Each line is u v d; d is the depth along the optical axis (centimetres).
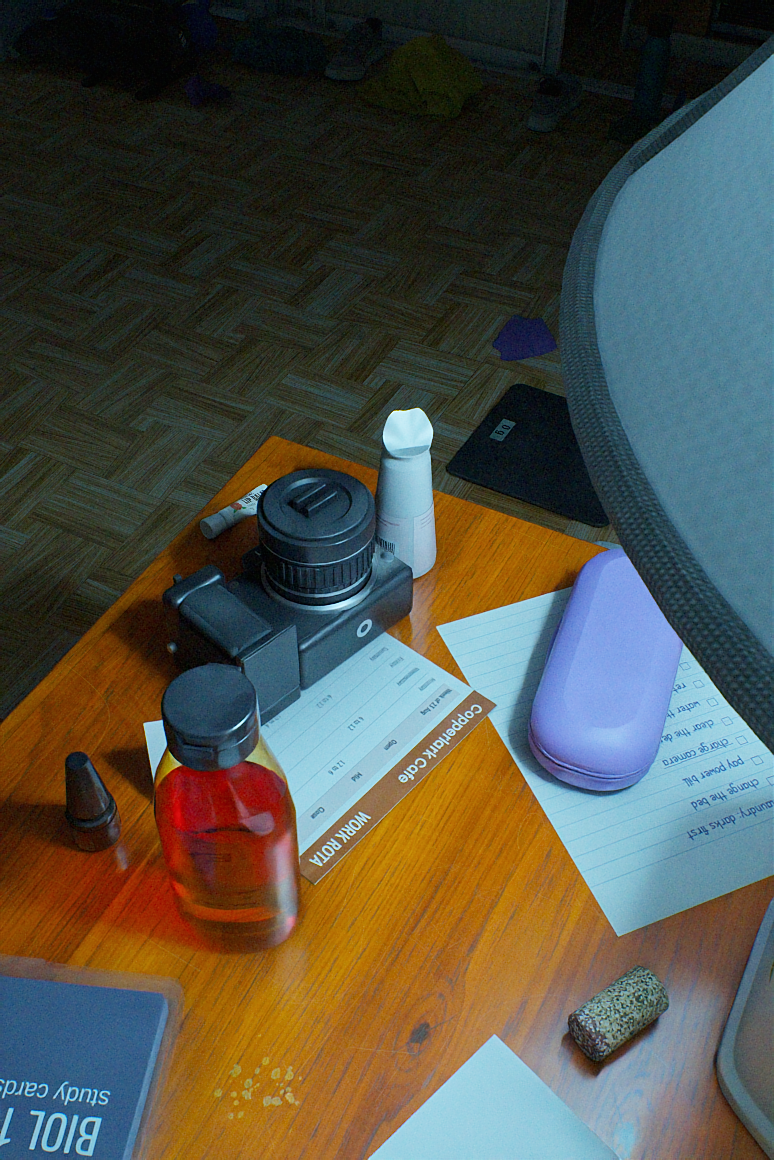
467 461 193.7
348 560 62.3
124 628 68.7
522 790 61.1
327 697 65.2
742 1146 48.6
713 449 20.7
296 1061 50.8
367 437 201.5
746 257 22.1
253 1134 48.6
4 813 59.4
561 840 59.0
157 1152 48.0
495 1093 49.9
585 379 23.8
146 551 180.1
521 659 67.6
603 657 62.1
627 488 21.4
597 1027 49.9
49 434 200.2
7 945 54.3
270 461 80.0
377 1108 49.4
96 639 68.0
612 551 68.4
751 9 310.4
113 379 212.1
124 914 55.6
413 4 318.9
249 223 254.2
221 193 263.8
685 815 60.2
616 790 61.2
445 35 320.2
